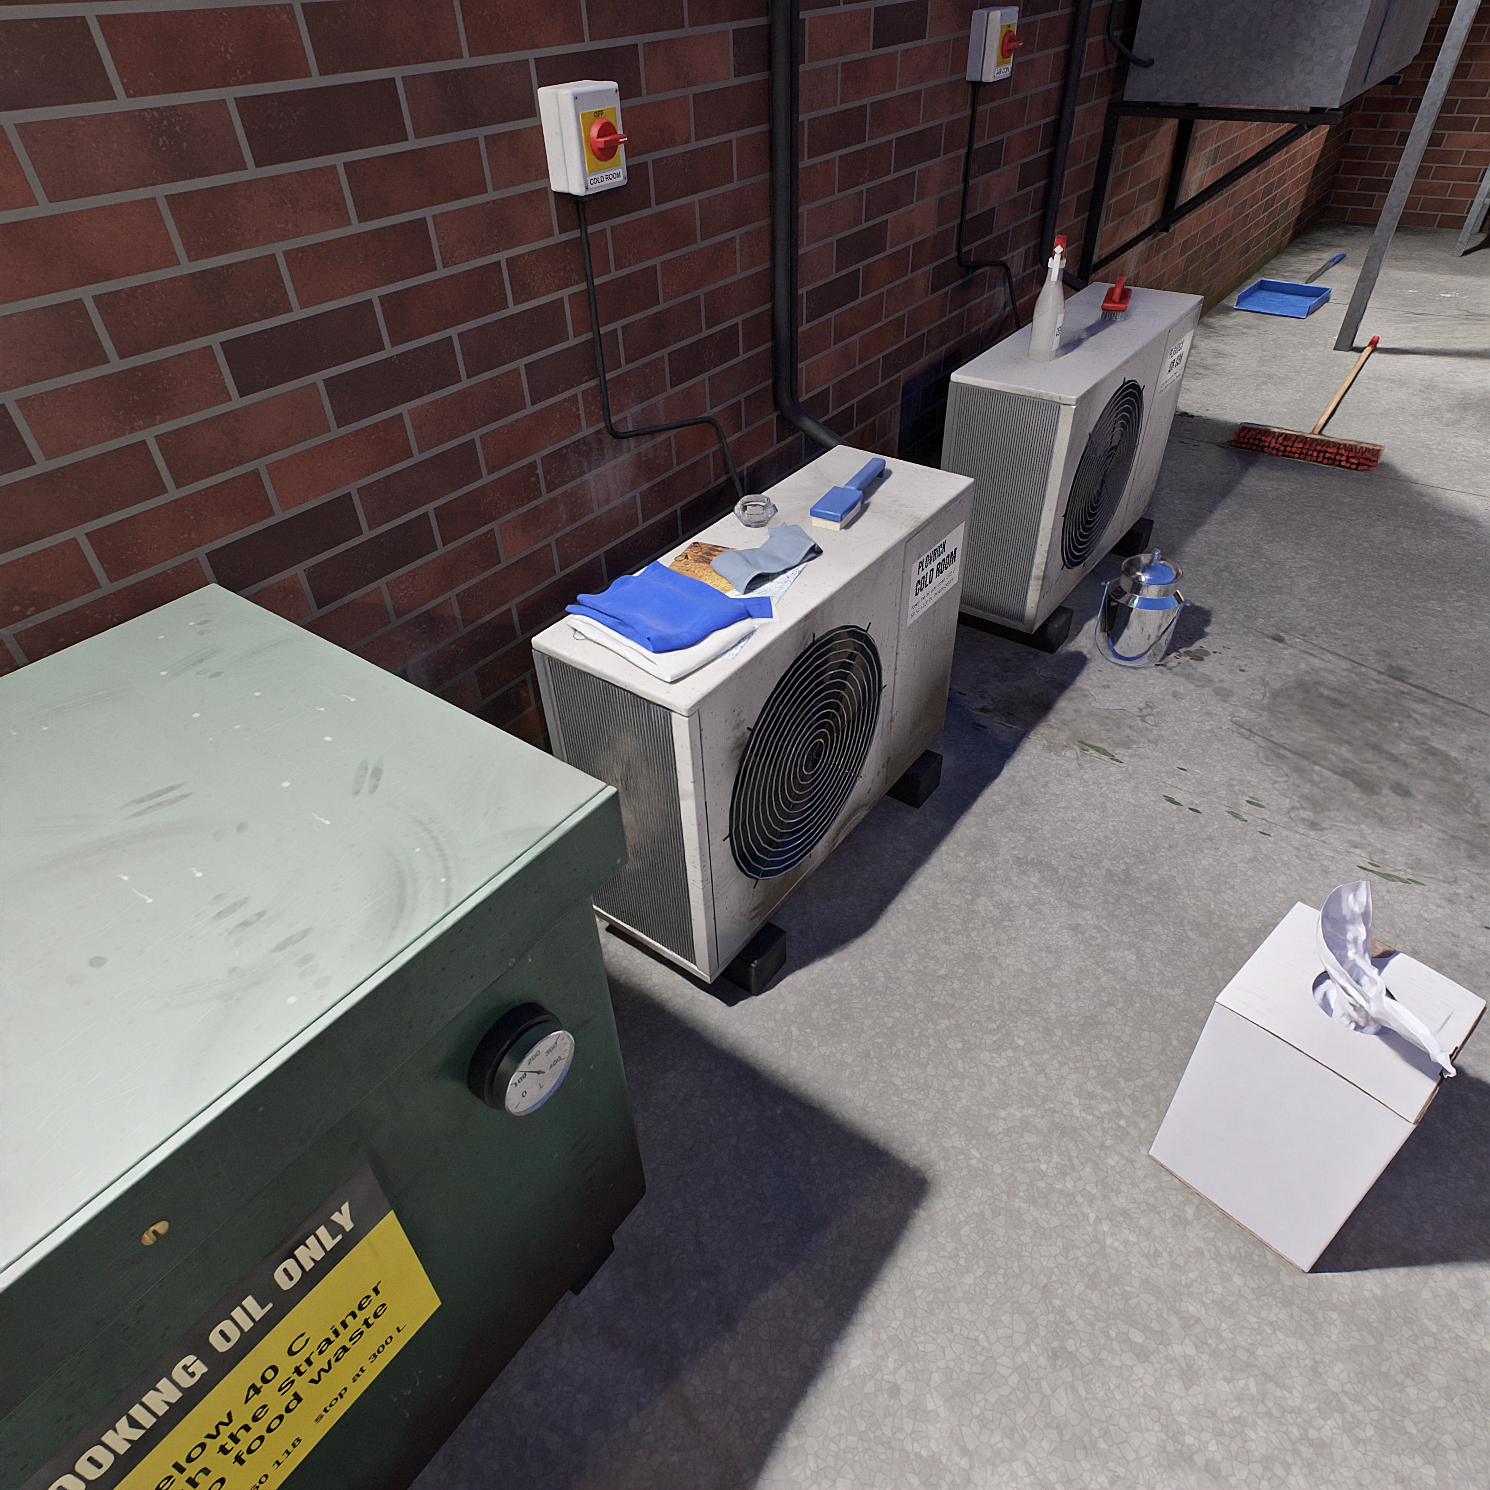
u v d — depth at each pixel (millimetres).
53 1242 608
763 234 1896
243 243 1158
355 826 881
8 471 1055
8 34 939
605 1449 1265
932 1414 1283
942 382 2737
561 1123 1142
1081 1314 1369
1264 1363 1321
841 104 1947
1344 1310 1368
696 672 1376
